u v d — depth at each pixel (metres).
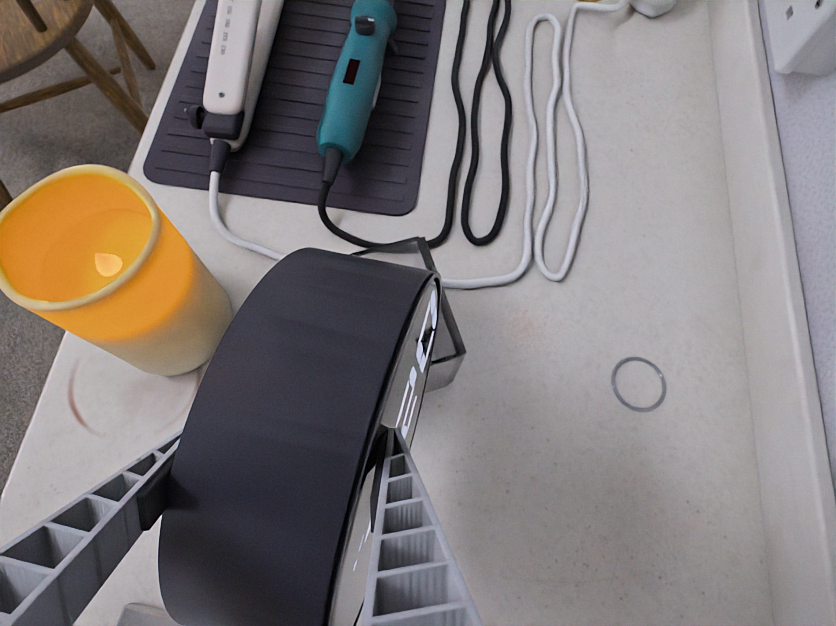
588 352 0.368
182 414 0.336
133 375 0.344
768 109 0.393
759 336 0.359
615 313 0.380
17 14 0.862
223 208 0.392
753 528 0.332
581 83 0.457
